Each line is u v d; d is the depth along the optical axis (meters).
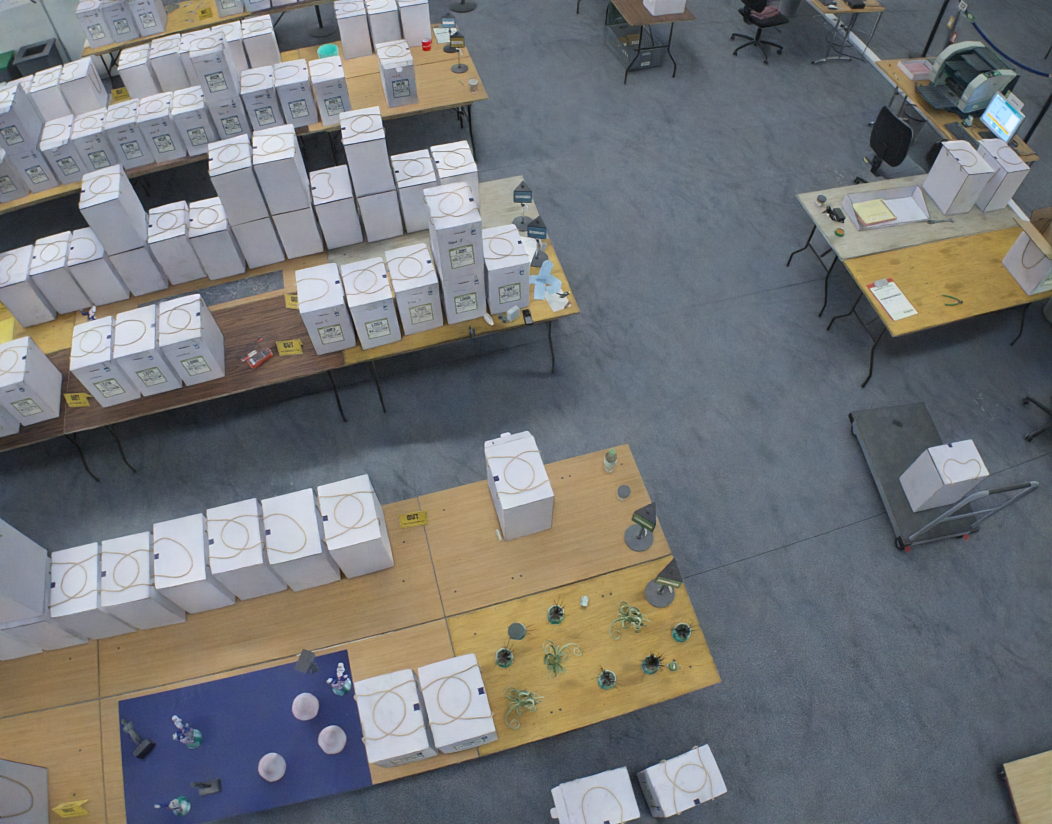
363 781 3.075
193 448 4.816
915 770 3.680
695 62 7.354
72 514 4.532
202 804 2.991
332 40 7.619
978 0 8.607
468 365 5.190
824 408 4.995
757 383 5.109
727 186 6.252
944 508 4.350
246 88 5.230
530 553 3.679
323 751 3.142
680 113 6.836
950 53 5.638
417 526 3.758
